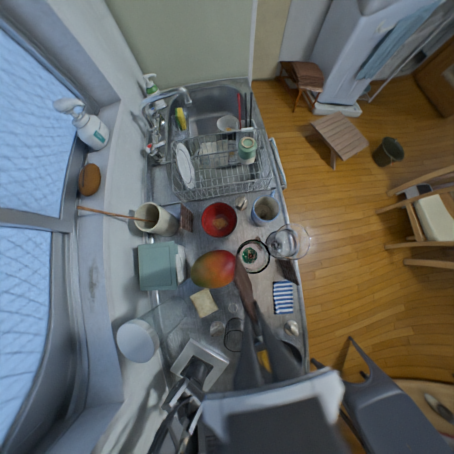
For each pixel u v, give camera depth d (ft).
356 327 3.776
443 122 5.091
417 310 3.716
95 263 1.014
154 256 1.334
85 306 0.951
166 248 1.344
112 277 1.089
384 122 5.204
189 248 1.719
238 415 0.232
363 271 4.110
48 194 0.854
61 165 0.967
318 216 4.509
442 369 3.436
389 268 4.056
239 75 2.174
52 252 0.888
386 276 4.014
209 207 1.596
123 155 1.432
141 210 1.392
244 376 0.440
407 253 4.099
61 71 0.975
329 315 3.927
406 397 2.236
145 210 1.443
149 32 1.395
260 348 1.465
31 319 0.722
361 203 4.529
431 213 2.896
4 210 0.634
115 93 1.253
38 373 0.729
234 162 2.494
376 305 3.857
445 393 3.172
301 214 4.543
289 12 3.499
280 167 1.990
